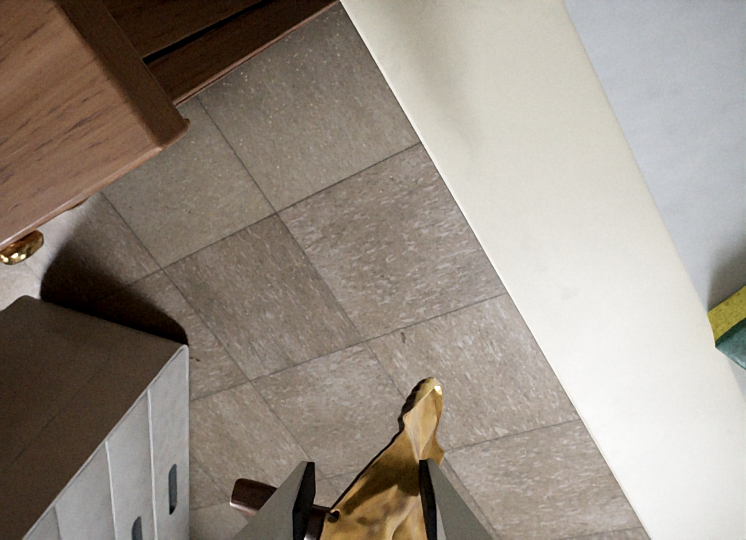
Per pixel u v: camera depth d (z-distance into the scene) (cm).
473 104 25.6
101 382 128.7
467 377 130.2
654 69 23.2
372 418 142.7
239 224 125.7
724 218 25.2
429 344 128.5
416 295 123.4
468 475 144.0
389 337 130.2
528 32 23.8
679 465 32.0
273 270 129.2
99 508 123.9
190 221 128.4
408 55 25.3
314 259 125.3
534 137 25.7
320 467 155.4
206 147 118.9
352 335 132.4
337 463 153.1
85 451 115.6
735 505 32.3
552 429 131.3
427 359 130.5
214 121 115.8
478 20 24.0
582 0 22.7
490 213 27.8
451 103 25.8
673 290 27.4
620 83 23.8
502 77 24.8
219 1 32.5
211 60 30.6
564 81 24.3
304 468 17.4
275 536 12.9
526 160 26.2
